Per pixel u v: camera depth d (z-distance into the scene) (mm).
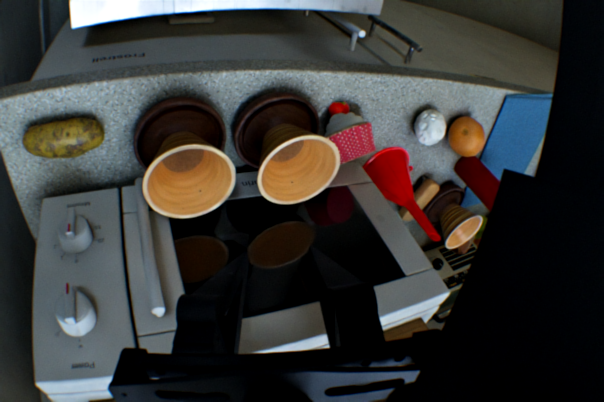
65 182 403
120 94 362
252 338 324
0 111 300
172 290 343
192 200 401
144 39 487
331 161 428
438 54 718
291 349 334
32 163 363
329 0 508
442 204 722
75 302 282
